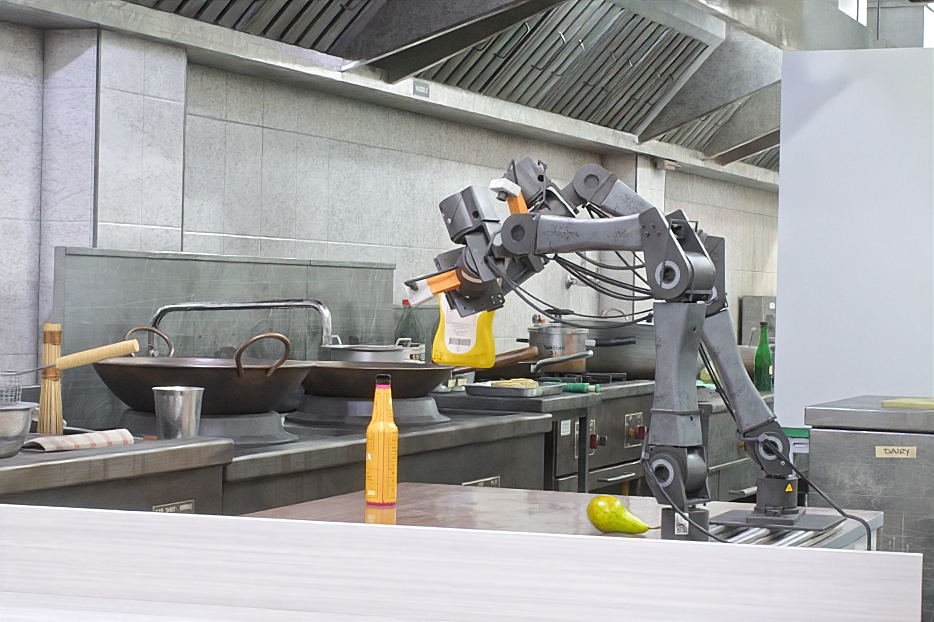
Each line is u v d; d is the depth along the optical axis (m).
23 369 4.407
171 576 1.802
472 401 5.107
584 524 3.222
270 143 5.428
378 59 5.656
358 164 5.932
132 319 4.456
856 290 5.397
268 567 1.778
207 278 4.755
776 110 8.448
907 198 5.341
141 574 1.810
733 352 3.113
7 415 2.970
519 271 3.064
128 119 4.503
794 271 5.467
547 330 6.180
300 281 5.195
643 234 2.631
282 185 5.497
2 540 1.846
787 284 5.476
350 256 5.897
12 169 4.352
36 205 4.437
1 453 2.986
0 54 4.302
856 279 5.397
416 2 5.279
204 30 4.696
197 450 3.287
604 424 5.922
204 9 4.687
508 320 7.077
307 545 1.769
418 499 3.552
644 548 1.691
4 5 4.050
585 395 5.328
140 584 1.810
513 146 7.081
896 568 1.638
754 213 10.177
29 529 1.839
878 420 4.553
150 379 3.784
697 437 2.642
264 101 5.391
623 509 3.103
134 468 3.111
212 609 1.769
